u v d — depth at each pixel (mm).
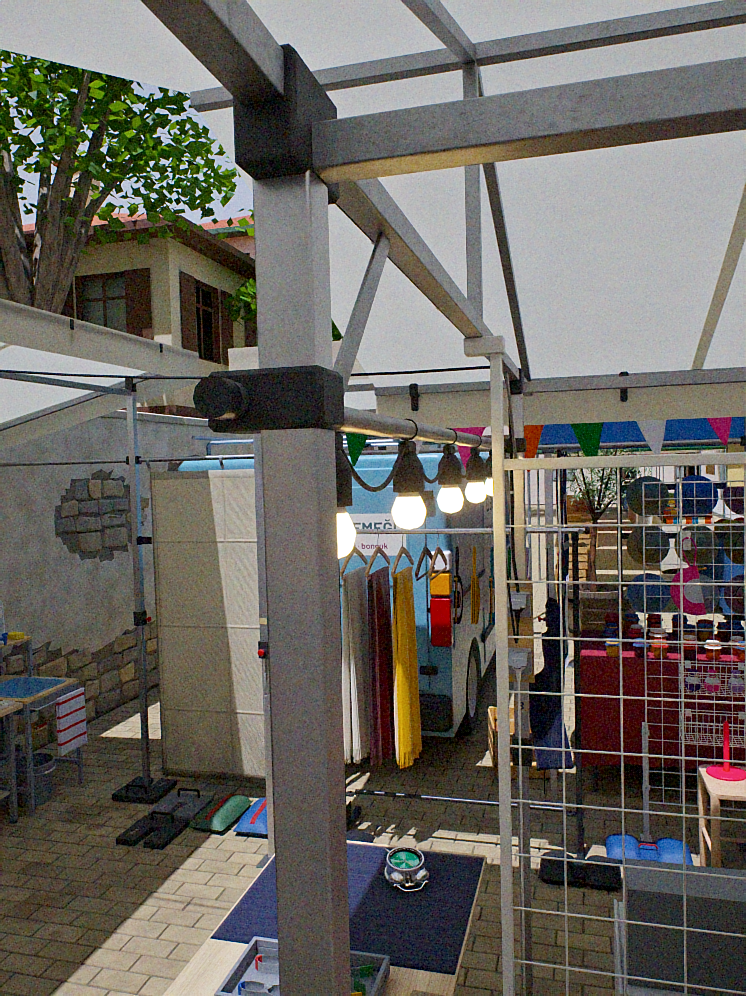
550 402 2673
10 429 4600
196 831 3906
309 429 499
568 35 1310
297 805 514
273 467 507
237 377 505
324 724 507
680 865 1809
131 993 2712
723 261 1927
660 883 1735
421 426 1038
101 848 3757
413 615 3755
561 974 2744
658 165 1626
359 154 487
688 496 6174
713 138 1543
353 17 1077
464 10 1111
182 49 1147
